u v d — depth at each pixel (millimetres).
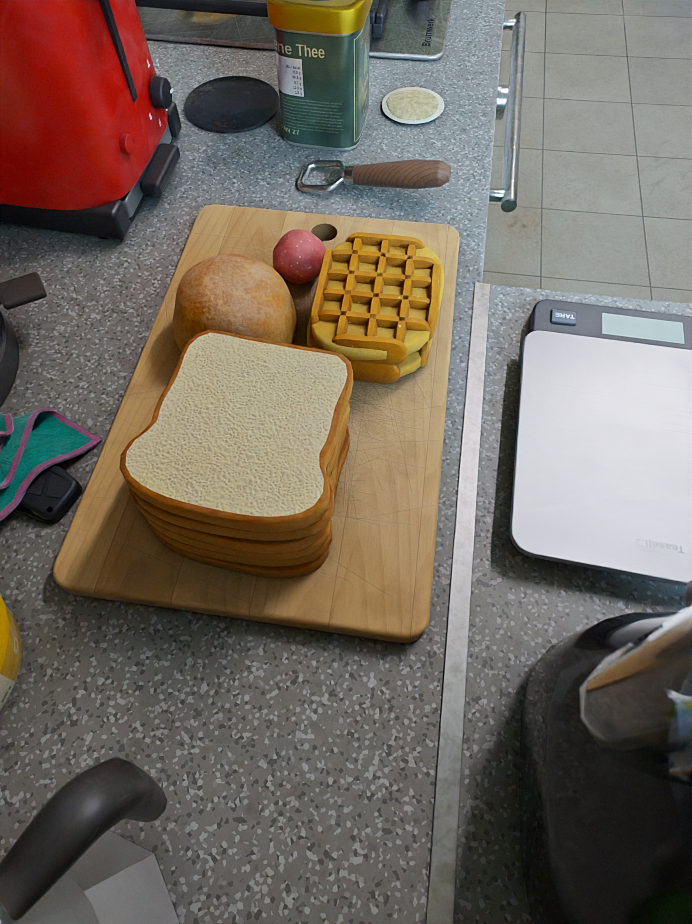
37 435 410
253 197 545
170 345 437
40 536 380
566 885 235
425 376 418
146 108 510
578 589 356
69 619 353
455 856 291
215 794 307
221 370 333
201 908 284
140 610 355
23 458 389
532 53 2355
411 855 292
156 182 522
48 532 381
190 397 324
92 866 256
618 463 377
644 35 2394
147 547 358
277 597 341
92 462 407
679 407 397
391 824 299
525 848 277
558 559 347
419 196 541
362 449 389
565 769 249
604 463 377
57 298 485
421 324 386
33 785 311
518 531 355
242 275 397
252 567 337
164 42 680
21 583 365
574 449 383
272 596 341
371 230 496
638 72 2269
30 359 453
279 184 553
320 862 292
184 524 307
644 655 237
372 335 382
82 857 261
